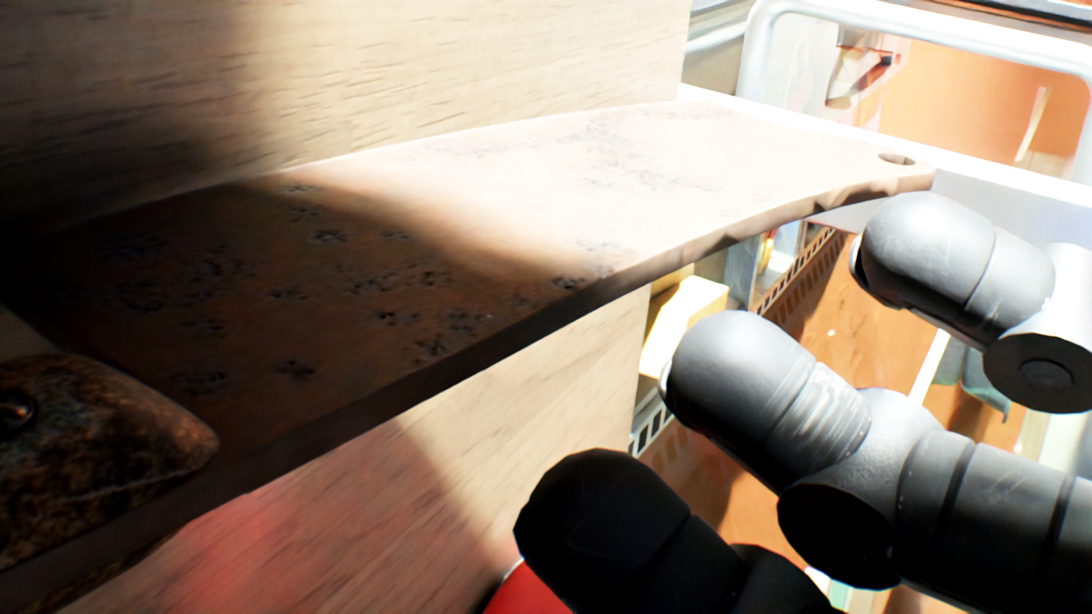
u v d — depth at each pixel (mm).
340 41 206
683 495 1921
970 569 158
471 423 298
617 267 167
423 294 148
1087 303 173
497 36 260
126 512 98
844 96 1370
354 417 121
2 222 149
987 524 158
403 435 265
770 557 165
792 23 1131
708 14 699
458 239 168
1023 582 154
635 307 399
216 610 214
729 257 1107
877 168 239
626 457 167
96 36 156
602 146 229
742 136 251
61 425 98
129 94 164
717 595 155
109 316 132
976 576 158
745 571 162
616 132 241
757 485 1853
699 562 157
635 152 227
